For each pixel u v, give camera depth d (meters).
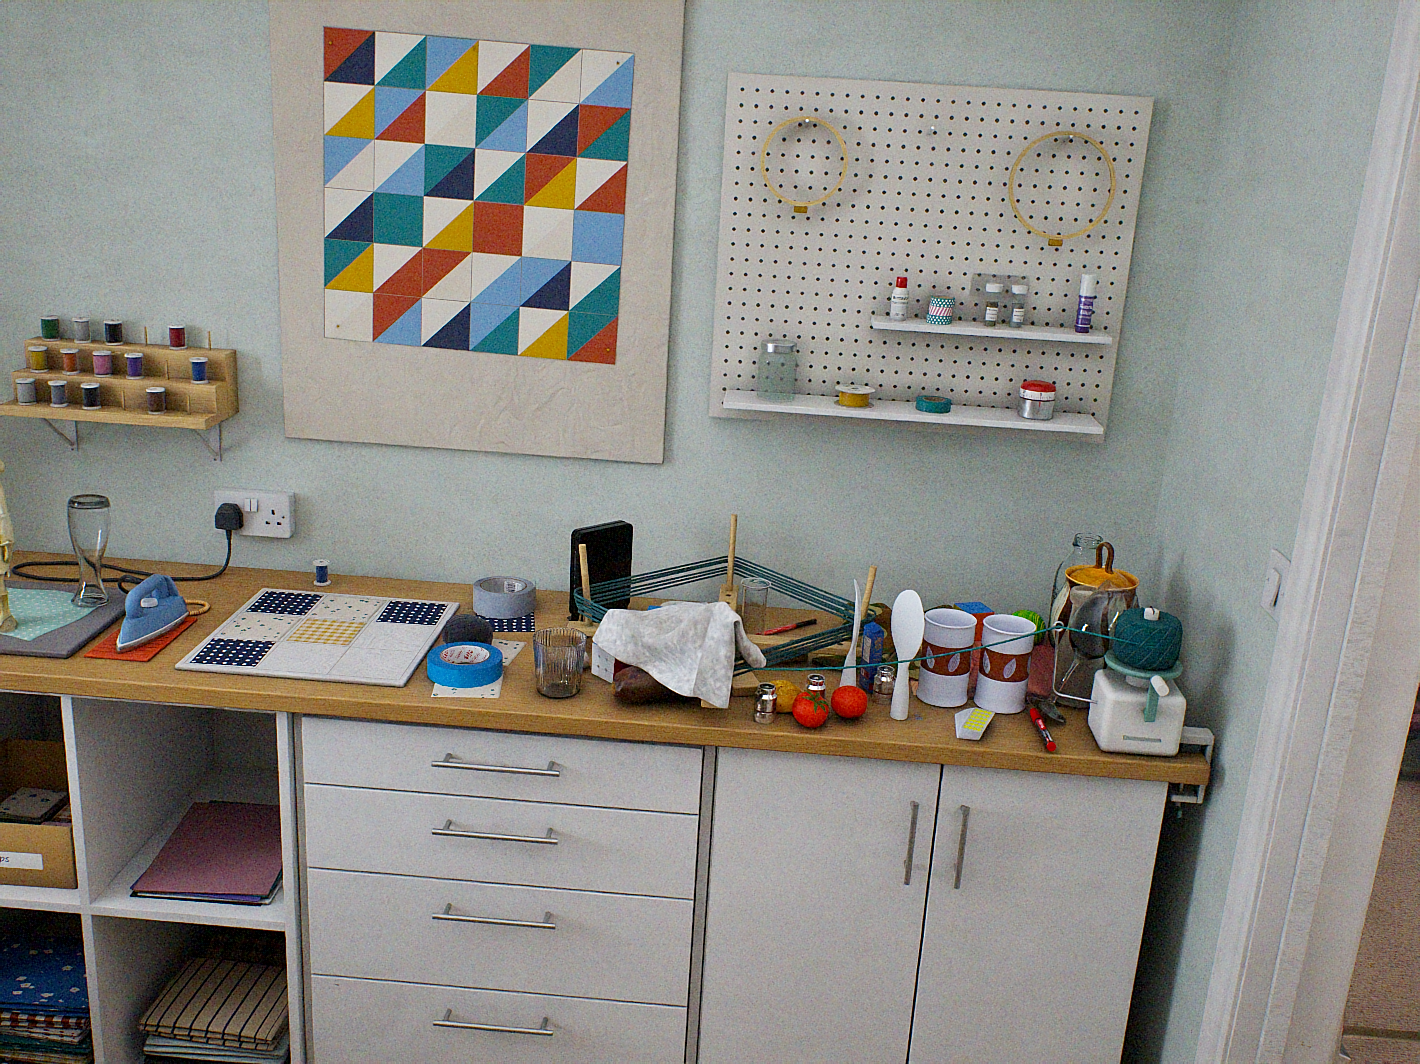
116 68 2.394
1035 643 2.461
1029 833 2.117
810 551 2.577
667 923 2.207
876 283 2.403
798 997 2.231
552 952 2.237
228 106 2.402
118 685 2.106
